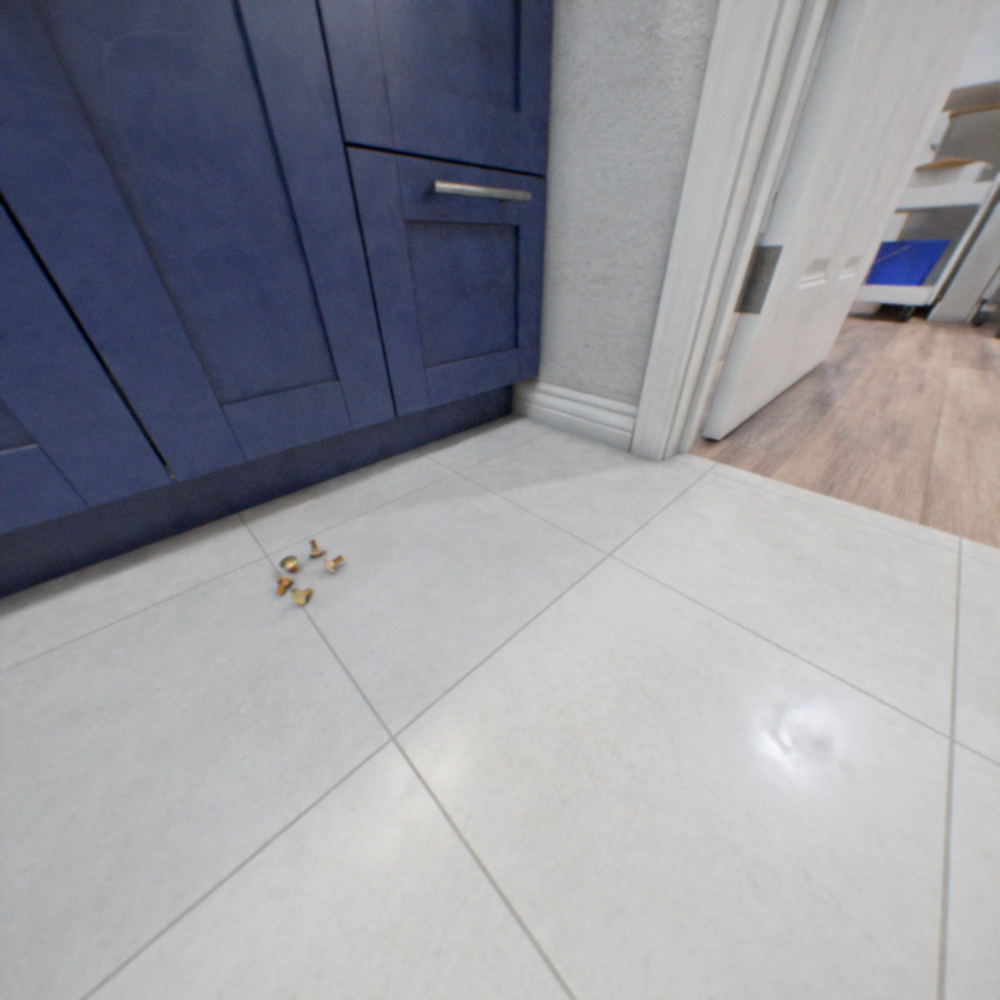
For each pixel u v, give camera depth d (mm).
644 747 282
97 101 291
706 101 426
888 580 421
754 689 319
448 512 543
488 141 504
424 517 533
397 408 572
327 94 374
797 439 737
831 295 882
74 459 355
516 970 195
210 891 221
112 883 224
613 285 604
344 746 285
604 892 219
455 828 244
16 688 327
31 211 286
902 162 836
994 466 637
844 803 252
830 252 720
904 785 260
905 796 255
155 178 326
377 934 206
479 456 692
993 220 1667
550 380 775
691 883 221
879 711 302
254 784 266
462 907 214
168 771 273
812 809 250
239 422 436
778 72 411
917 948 200
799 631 366
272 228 393
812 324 866
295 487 591
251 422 445
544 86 526
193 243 357
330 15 354
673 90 456
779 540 482
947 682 322
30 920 212
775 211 527
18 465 333
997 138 1705
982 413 840
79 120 284
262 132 359
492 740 288
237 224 373
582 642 359
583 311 659
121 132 304
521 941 203
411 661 344
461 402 754
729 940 203
